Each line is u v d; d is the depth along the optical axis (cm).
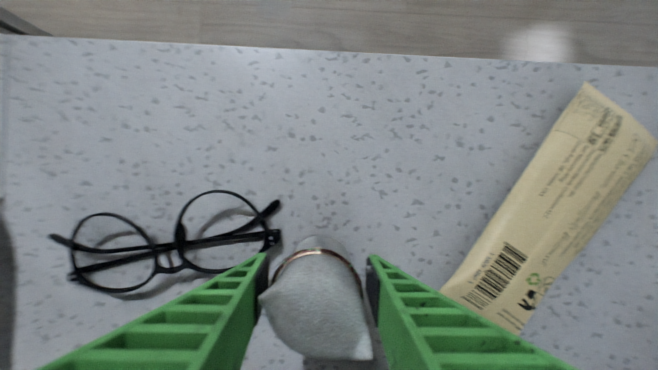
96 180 19.4
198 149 19.2
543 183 17.2
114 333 7.0
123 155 19.3
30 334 19.6
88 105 19.3
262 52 19.1
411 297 9.3
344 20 108.9
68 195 19.4
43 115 19.3
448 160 19.0
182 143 19.2
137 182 19.3
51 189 19.4
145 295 19.5
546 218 17.1
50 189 19.4
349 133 19.1
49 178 19.4
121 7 110.0
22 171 19.4
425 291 9.8
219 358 7.0
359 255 19.2
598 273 19.0
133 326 7.3
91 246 19.4
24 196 19.4
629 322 19.1
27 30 50.5
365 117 19.0
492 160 19.0
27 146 19.4
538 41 108.1
